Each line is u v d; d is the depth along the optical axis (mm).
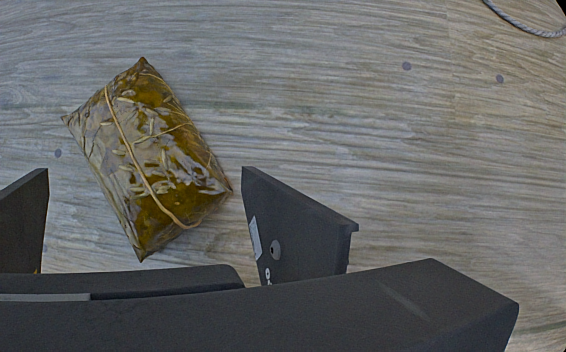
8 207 70
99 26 171
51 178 167
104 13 172
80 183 166
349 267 156
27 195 84
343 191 158
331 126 161
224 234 160
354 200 158
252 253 159
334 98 161
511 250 152
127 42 169
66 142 168
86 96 169
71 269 163
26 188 84
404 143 158
